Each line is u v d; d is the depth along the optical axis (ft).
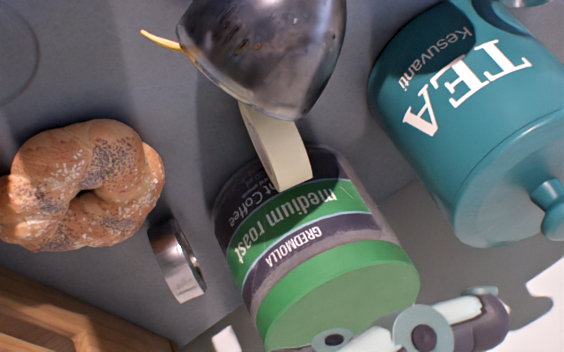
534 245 1.603
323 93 1.423
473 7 1.345
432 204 1.771
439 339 0.504
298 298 1.288
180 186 1.459
